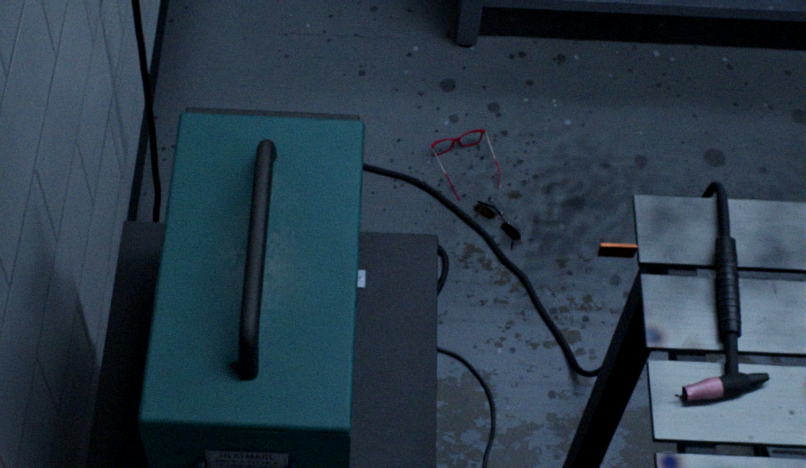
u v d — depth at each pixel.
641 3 3.031
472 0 3.040
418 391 2.015
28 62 1.908
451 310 2.803
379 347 2.052
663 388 1.718
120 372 2.015
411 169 2.989
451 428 2.662
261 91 3.091
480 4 3.050
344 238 1.726
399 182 2.969
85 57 2.295
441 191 2.960
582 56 3.177
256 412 1.594
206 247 1.712
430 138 3.036
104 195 2.522
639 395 2.714
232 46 3.158
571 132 3.058
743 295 1.795
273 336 1.648
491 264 2.866
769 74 3.167
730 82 3.151
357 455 1.957
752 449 2.660
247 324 1.587
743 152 3.044
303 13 3.219
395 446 1.967
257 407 1.597
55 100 2.086
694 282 1.803
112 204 2.608
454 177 2.981
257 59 3.140
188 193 1.755
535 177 2.989
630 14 3.252
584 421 2.387
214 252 1.709
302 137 1.809
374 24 3.208
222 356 1.631
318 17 3.214
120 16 2.603
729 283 1.768
